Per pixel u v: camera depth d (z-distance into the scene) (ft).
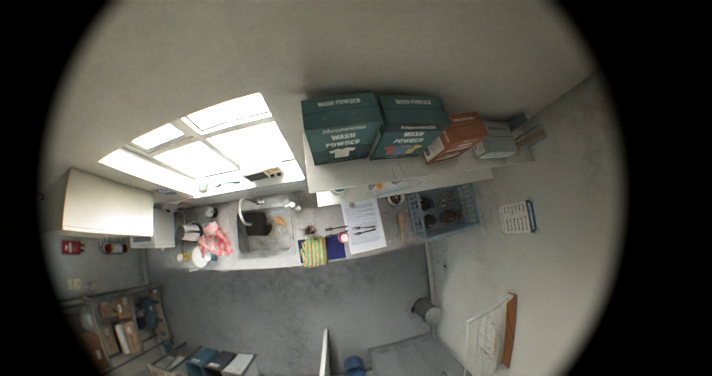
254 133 2.834
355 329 6.576
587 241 1.091
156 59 0.706
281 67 1.172
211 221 4.682
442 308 5.795
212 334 6.352
